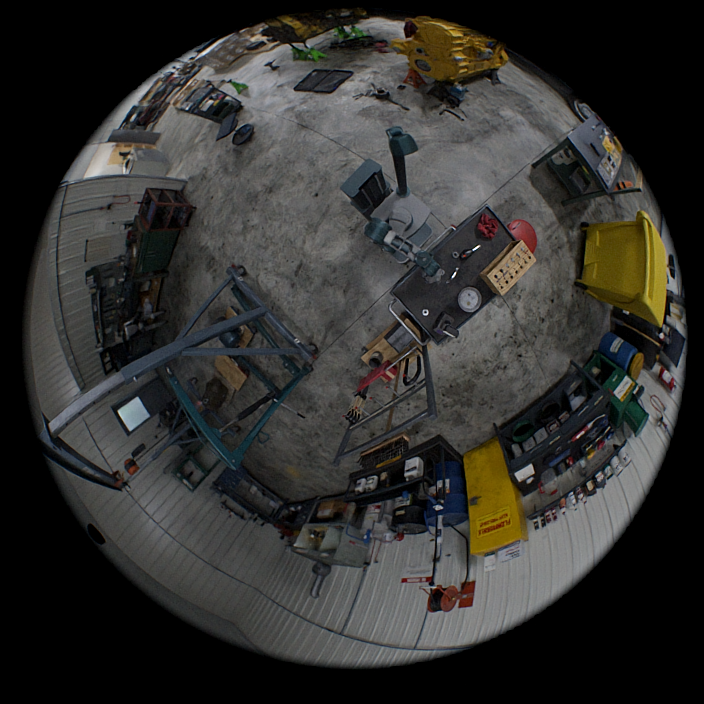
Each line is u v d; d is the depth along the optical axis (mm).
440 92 947
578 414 1154
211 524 2873
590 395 1446
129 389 3353
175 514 2356
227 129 1306
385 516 2413
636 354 695
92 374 2185
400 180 845
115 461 1873
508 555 776
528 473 1406
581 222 1075
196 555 1806
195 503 3021
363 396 1617
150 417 3620
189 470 3559
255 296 2224
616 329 1220
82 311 1399
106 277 1745
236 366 2828
